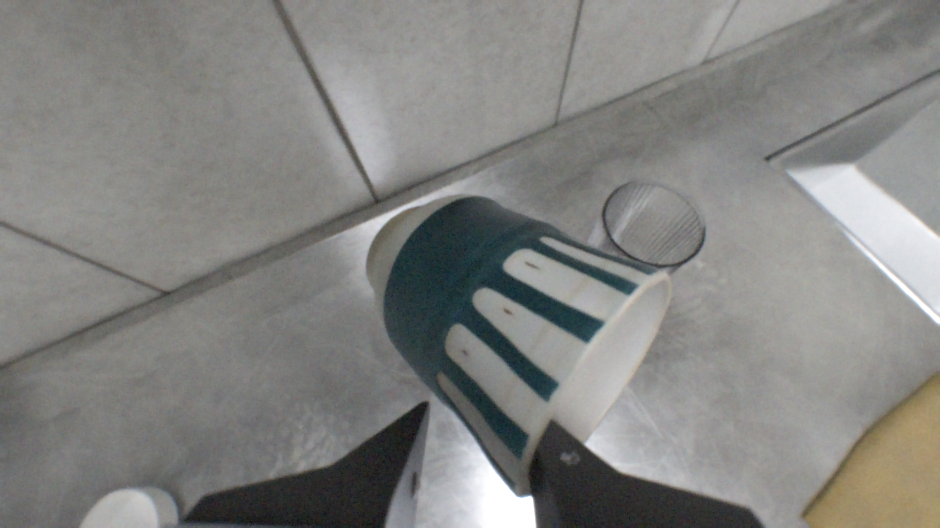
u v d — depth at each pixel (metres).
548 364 0.084
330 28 0.206
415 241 0.122
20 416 0.330
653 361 0.359
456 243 0.115
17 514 0.322
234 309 0.351
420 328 0.111
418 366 0.116
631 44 0.334
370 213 0.340
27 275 0.241
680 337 0.368
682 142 0.474
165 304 0.309
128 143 0.205
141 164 0.218
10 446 0.348
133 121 0.197
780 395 0.341
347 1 0.199
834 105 0.492
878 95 0.497
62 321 0.288
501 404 0.089
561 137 0.371
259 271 0.322
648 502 0.070
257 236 0.314
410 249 0.121
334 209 0.331
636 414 0.339
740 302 0.381
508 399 0.088
